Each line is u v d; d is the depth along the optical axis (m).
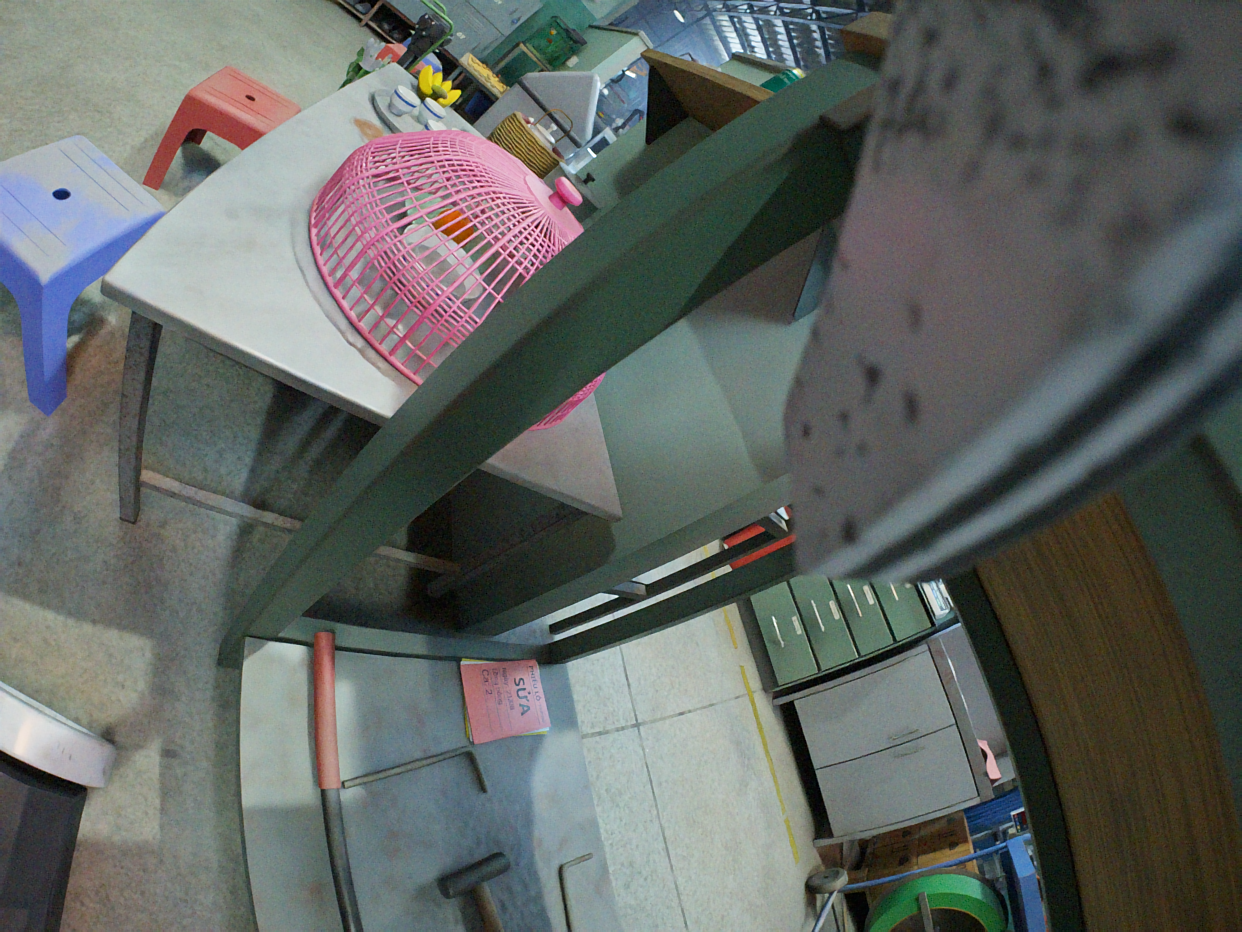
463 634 0.809
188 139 0.619
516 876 0.393
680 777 1.086
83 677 0.252
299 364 0.291
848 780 1.526
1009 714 0.291
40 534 0.259
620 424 0.715
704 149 0.118
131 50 0.435
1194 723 0.054
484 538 0.838
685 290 0.135
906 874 1.066
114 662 0.297
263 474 0.610
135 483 0.339
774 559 0.507
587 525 0.684
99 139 0.390
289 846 0.243
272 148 0.338
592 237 0.136
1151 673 0.082
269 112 0.606
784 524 0.749
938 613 1.601
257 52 0.924
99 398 0.385
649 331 0.147
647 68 11.368
